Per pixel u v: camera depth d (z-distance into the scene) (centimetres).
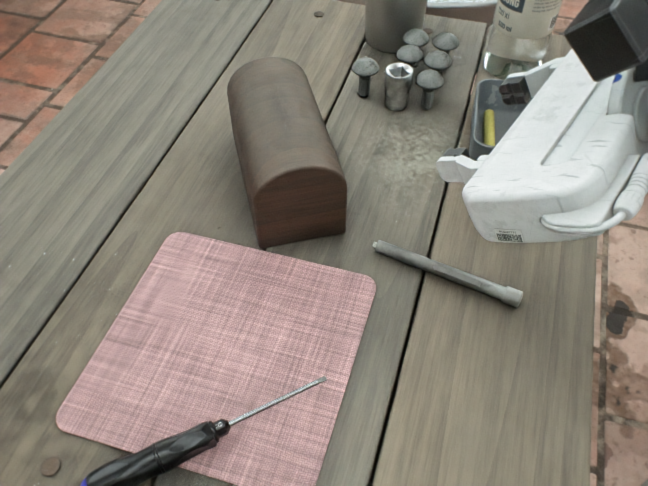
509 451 46.6
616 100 34.8
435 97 74.3
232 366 51.0
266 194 53.9
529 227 34.3
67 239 60.3
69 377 50.7
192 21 85.4
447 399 49.3
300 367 50.9
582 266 57.8
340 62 79.1
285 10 87.2
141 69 78.3
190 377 50.4
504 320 54.0
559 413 48.5
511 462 46.1
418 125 71.0
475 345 52.4
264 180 53.2
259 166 54.5
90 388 49.8
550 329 53.4
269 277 56.9
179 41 82.3
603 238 158.2
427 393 49.6
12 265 58.2
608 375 133.3
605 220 31.3
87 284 56.8
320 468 45.6
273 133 55.8
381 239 60.0
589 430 47.7
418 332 53.3
